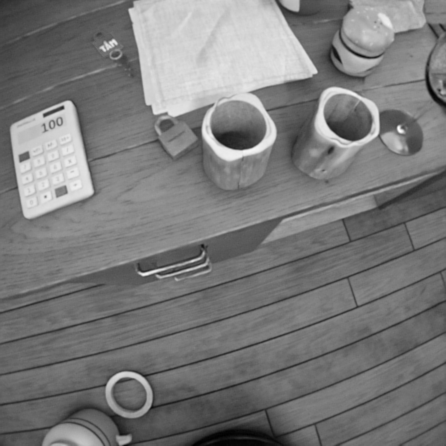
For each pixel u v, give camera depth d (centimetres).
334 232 134.4
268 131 30.7
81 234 38.1
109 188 39.4
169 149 38.8
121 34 44.8
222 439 103.0
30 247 37.7
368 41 35.7
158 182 39.6
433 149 41.1
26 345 122.6
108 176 39.7
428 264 131.6
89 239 38.0
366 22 35.1
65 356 122.1
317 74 43.3
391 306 127.6
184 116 41.5
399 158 40.7
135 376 118.9
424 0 45.9
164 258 66.5
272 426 117.1
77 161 38.5
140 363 122.3
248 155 30.5
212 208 38.9
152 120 41.4
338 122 37.6
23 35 45.4
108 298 127.7
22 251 37.5
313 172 38.7
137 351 123.4
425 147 41.1
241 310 127.4
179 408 118.5
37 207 37.4
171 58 43.1
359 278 130.3
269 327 126.0
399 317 126.6
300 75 42.6
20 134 38.9
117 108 41.8
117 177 39.7
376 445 114.4
